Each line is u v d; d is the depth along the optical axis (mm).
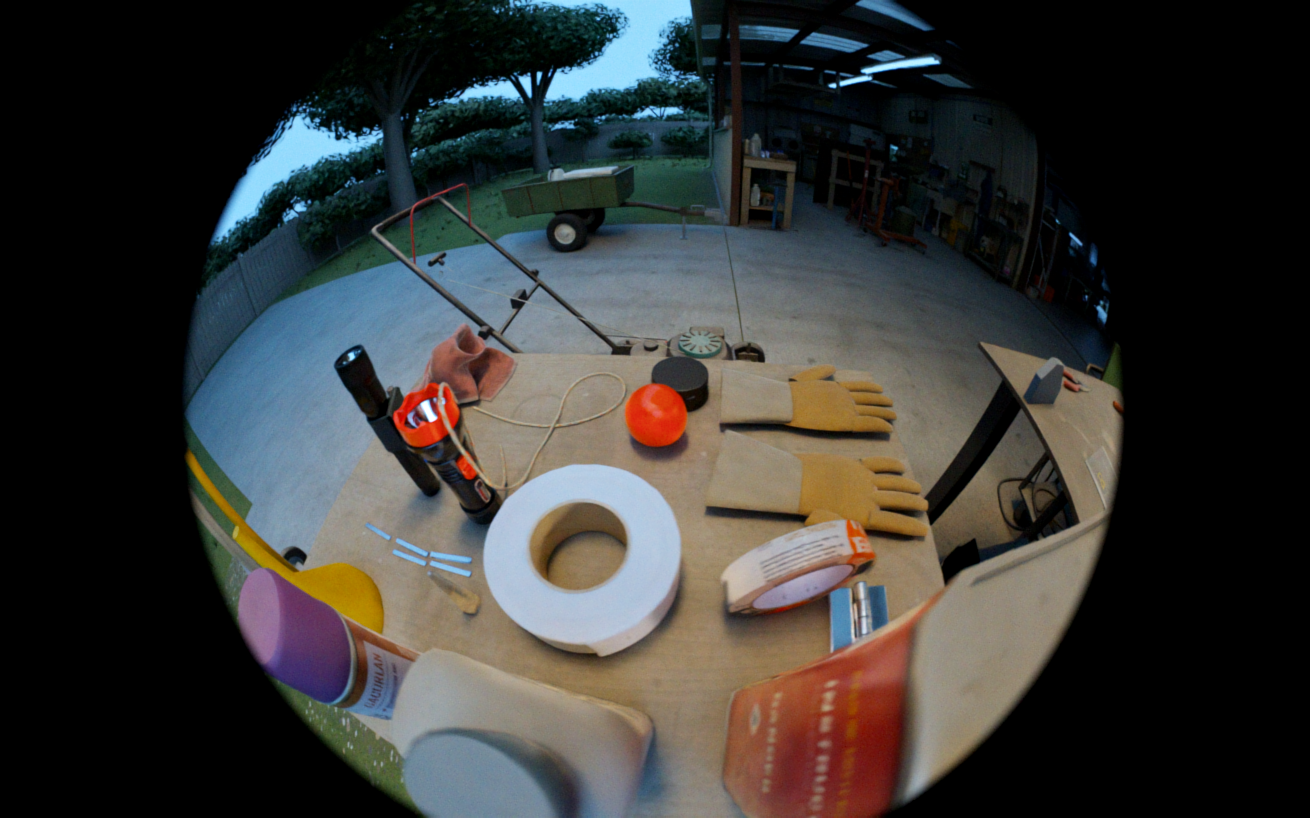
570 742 65
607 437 411
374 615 226
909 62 1905
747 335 1998
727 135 3503
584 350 1941
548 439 411
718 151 5511
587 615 216
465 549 305
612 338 2018
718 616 259
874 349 1889
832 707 65
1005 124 1937
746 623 252
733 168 3308
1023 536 729
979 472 1175
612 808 51
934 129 4083
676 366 448
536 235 3877
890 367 1758
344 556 279
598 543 314
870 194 4909
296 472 1297
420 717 66
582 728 73
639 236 3505
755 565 201
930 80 3297
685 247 3179
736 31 2124
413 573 279
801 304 2291
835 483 317
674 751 175
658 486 359
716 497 321
